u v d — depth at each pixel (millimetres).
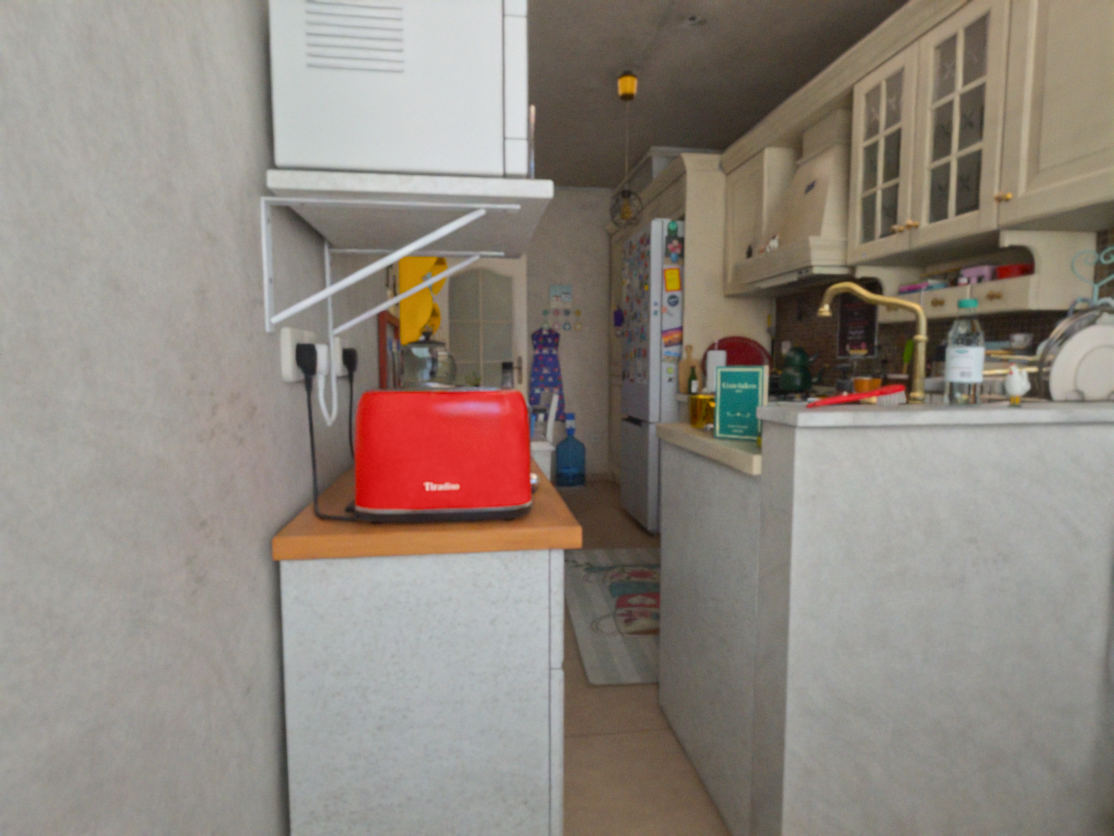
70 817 414
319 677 847
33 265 385
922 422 1114
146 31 526
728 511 1409
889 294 2459
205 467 633
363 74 795
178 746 568
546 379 5344
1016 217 1694
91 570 440
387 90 801
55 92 407
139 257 510
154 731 525
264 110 834
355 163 803
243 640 734
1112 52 1439
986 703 1218
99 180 455
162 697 539
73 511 421
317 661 845
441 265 3305
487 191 807
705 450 1499
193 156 614
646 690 2039
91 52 447
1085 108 1503
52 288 402
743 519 1332
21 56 377
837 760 1184
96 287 450
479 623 871
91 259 445
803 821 1185
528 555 872
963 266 2121
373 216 925
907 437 1146
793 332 3493
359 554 820
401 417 846
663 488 1876
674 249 3649
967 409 1150
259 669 788
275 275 874
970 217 1847
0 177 358
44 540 392
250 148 778
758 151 3168
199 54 631
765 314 3676
